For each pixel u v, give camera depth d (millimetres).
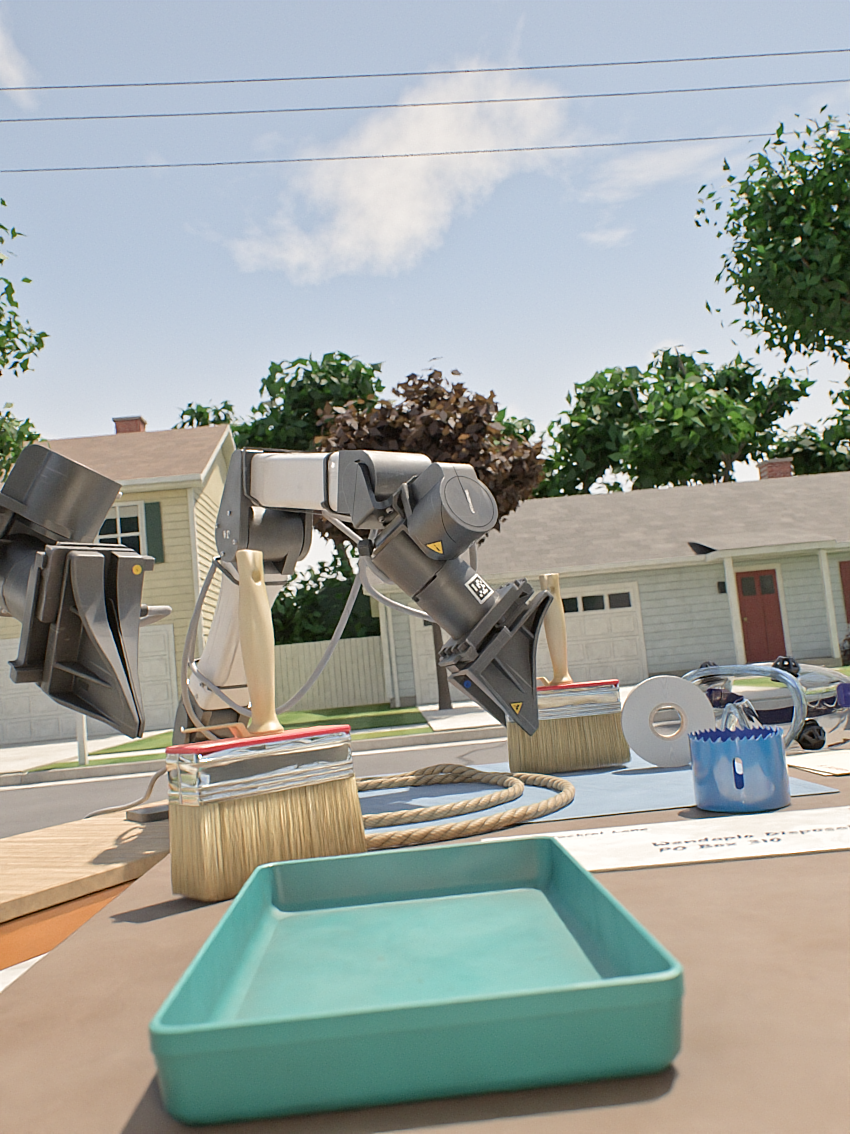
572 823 597
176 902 479
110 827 1118
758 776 576
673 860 459
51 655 637
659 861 460
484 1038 229
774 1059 238
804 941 326
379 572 869
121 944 408
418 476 833
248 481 1039
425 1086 229
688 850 478
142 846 955
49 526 698
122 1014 318
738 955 318
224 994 304
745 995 282
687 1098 222
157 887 521
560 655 863
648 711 820
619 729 847
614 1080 235
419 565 835
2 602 693
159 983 348
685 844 493
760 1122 208
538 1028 230
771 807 576
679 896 400
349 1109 232
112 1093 255
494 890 420
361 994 303
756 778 576
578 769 847
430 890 421
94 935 428
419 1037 229
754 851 462
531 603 849
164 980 351
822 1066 231
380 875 423
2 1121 244
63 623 633
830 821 517
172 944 400
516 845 427
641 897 404
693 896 398
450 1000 229
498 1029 229
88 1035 301
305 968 336
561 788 717
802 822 521
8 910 754
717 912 371
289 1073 227
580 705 850
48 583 624
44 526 697
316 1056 228
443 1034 229
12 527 726
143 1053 282
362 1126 223
